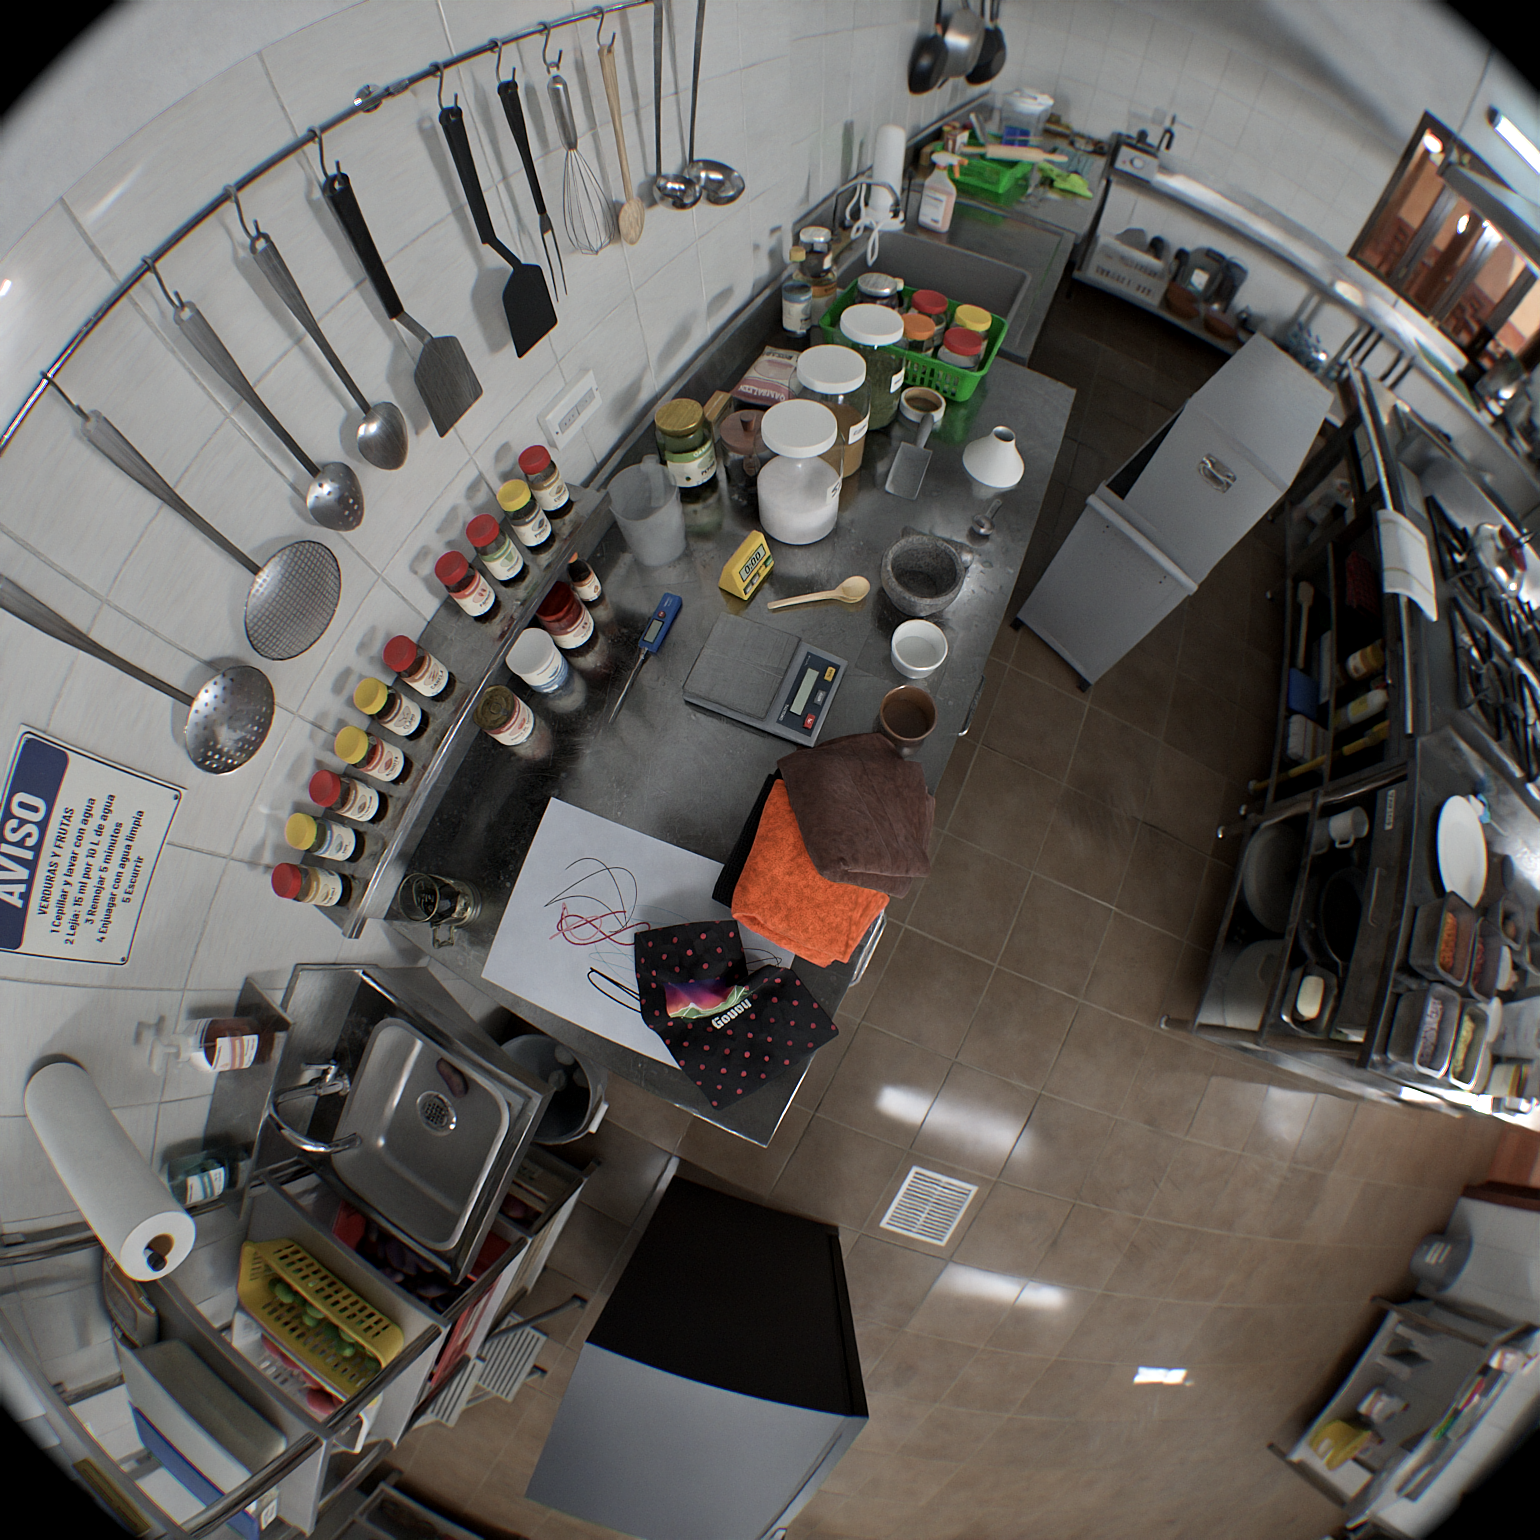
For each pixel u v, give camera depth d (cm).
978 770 182.7
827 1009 81.0
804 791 83.3
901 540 91.8
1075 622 167.5
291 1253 61.0
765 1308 94.4
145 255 15.8
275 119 17.9
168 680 40.2
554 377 74.9
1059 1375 123.0
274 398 38.5
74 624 27.5
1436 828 84.1
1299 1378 101.5
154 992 44.7
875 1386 126.8
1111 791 180.0
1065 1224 142.1
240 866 56.8
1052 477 214.8
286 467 44.1
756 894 79.2
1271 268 196.0
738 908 78.2
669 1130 155.0
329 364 42.1
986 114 183.8
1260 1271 126.8
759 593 98.7
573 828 88.5
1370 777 107.1
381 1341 52.1
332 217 31.2
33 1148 21.5
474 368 60.7
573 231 58.4
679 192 66.8
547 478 78.9
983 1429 117.3
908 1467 112.8
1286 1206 134.3
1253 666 191.8
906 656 94.7
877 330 87.6
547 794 90.1
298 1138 59.0
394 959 97.6
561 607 85.8
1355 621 145.8
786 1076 78.5
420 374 48.6
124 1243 19.7
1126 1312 129.2
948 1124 153.9
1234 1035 122.2
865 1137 153.7
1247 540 208.5
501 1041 162.1
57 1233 20.2
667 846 87.6
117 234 13.2
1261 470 87.4
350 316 40.8
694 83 51.3
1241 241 193.3
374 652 68.8
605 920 84.7
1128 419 226.4
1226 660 192.4
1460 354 141.9
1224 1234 134.5
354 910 64.4
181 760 44.5
